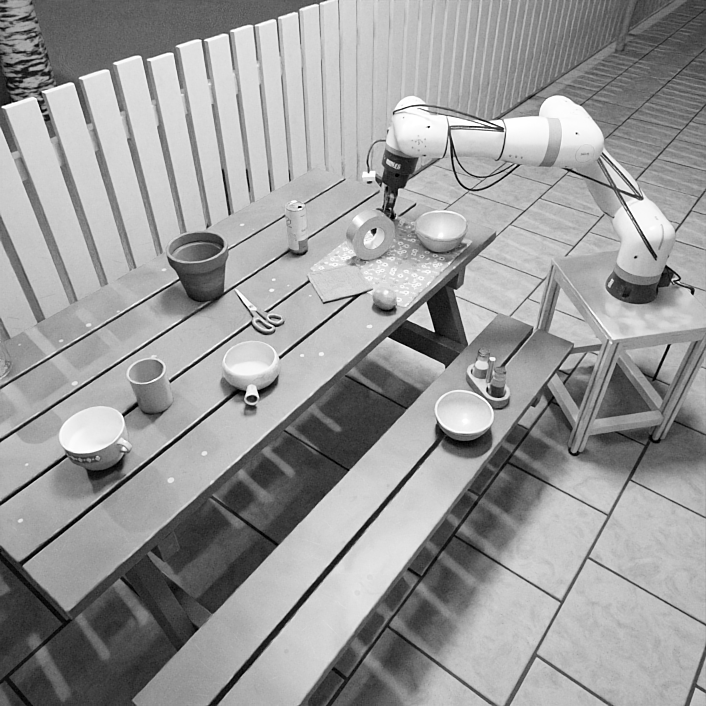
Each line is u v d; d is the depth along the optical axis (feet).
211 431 4.333
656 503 6.650
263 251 6.009
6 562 6.215
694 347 6.347
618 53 17.687
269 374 4.514
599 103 14.961
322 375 4.736
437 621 5.731
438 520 4.890
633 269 6.144
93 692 5.311
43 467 4.116
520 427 7.448
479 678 5.363
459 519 6.527
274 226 6.350
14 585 6.033
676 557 6.184
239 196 8.501
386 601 5.874
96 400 4.562
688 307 6.283
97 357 4.907
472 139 5.243
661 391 7.872
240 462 4.185
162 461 4.143
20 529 3.773
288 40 8.059
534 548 6.269
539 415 7.598
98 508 3.878
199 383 4.683
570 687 5.310
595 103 14.965
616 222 6.314
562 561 6.161
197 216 8.039
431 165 12.610
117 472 4.080
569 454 7.143
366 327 5.152
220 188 8.161
